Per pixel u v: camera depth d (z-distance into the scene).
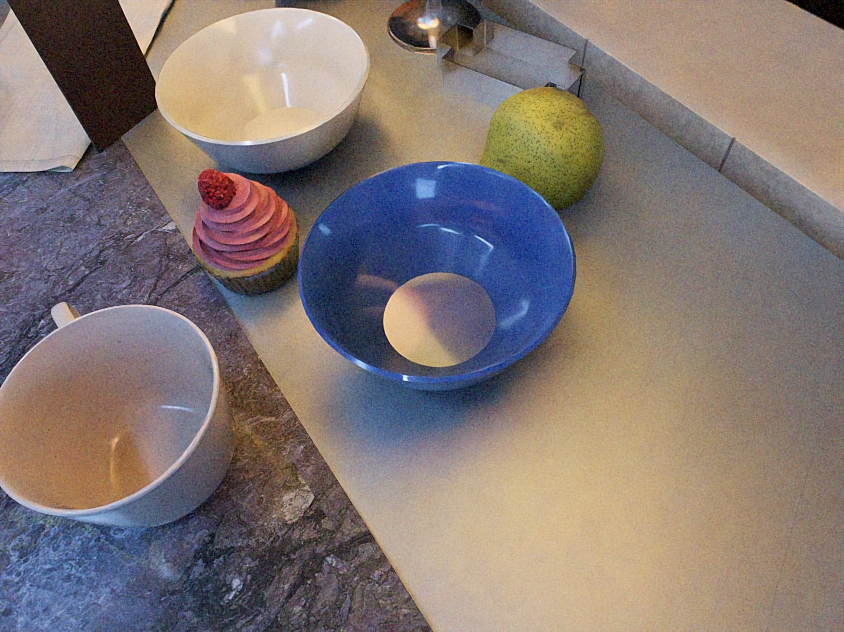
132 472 0.332
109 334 0.313
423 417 0.348
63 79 0.431
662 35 0.516
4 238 0.437
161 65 0.538
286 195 0.446
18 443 0.285
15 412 0.288
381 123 0.481
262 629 0.293
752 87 0.475
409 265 0.391
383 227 0.380
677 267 0.393
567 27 0.530
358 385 0.362
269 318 0.390
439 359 0.361
